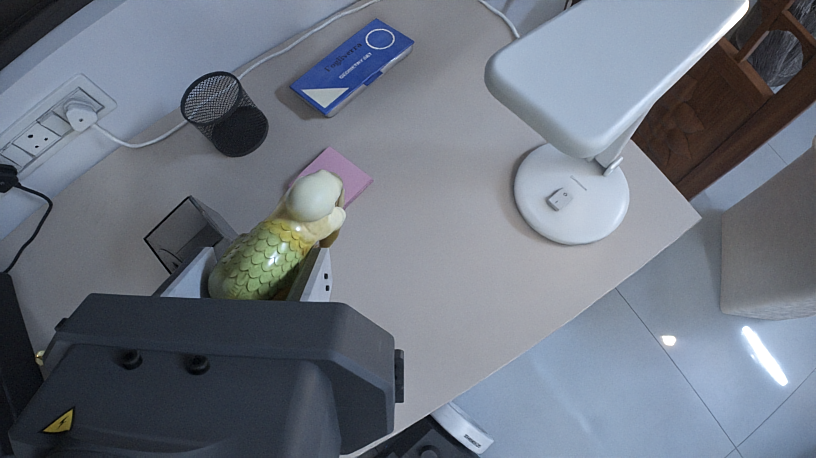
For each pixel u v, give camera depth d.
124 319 0.130
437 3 0.657
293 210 0.184
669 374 1.133
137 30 0.509
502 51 0.197
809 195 0.807
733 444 1.047
